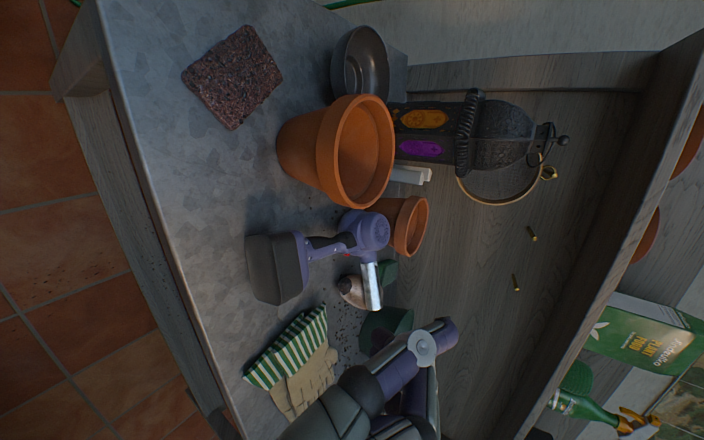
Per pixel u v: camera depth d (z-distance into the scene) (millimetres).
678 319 368
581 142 437
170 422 1078
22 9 497
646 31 360
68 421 749
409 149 442
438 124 389
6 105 520
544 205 508
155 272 729
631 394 552
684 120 254
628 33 374
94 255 741
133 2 155
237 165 256
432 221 675
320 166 229
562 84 399
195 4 187
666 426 518
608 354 434
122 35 156
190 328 864
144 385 951
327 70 333
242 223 278
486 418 799
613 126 402
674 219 391
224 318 285
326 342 449
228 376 308
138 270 688
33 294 633
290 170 291
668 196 387
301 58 292
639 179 319
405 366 103
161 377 1006
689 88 243
